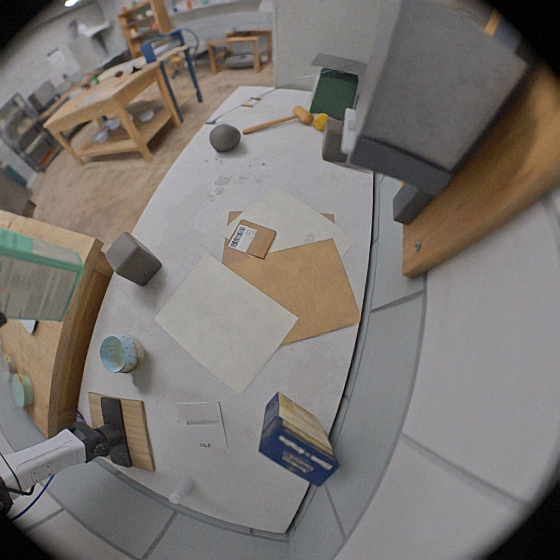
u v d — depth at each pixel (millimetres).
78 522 116
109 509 200
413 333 253
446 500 74
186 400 409
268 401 407
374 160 177
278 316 455
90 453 236
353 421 331
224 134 553
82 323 460
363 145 165
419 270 259
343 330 447
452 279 194
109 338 374
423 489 106
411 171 169
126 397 407
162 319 465
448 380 155
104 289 535
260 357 433
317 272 480
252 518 305
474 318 145
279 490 335
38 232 466
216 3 1385
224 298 471
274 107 715
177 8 1465
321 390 410
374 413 274
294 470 194
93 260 443
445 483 88
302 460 198
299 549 207
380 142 159
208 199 565
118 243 399
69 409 392
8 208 1279
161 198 578
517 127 66
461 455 92
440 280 218
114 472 329
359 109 177
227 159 614
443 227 197
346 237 512
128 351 365
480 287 145
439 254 206
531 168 64
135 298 484
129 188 1643
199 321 462
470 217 148
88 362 432
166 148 1788
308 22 439
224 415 399
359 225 524
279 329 448
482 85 59
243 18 1772
